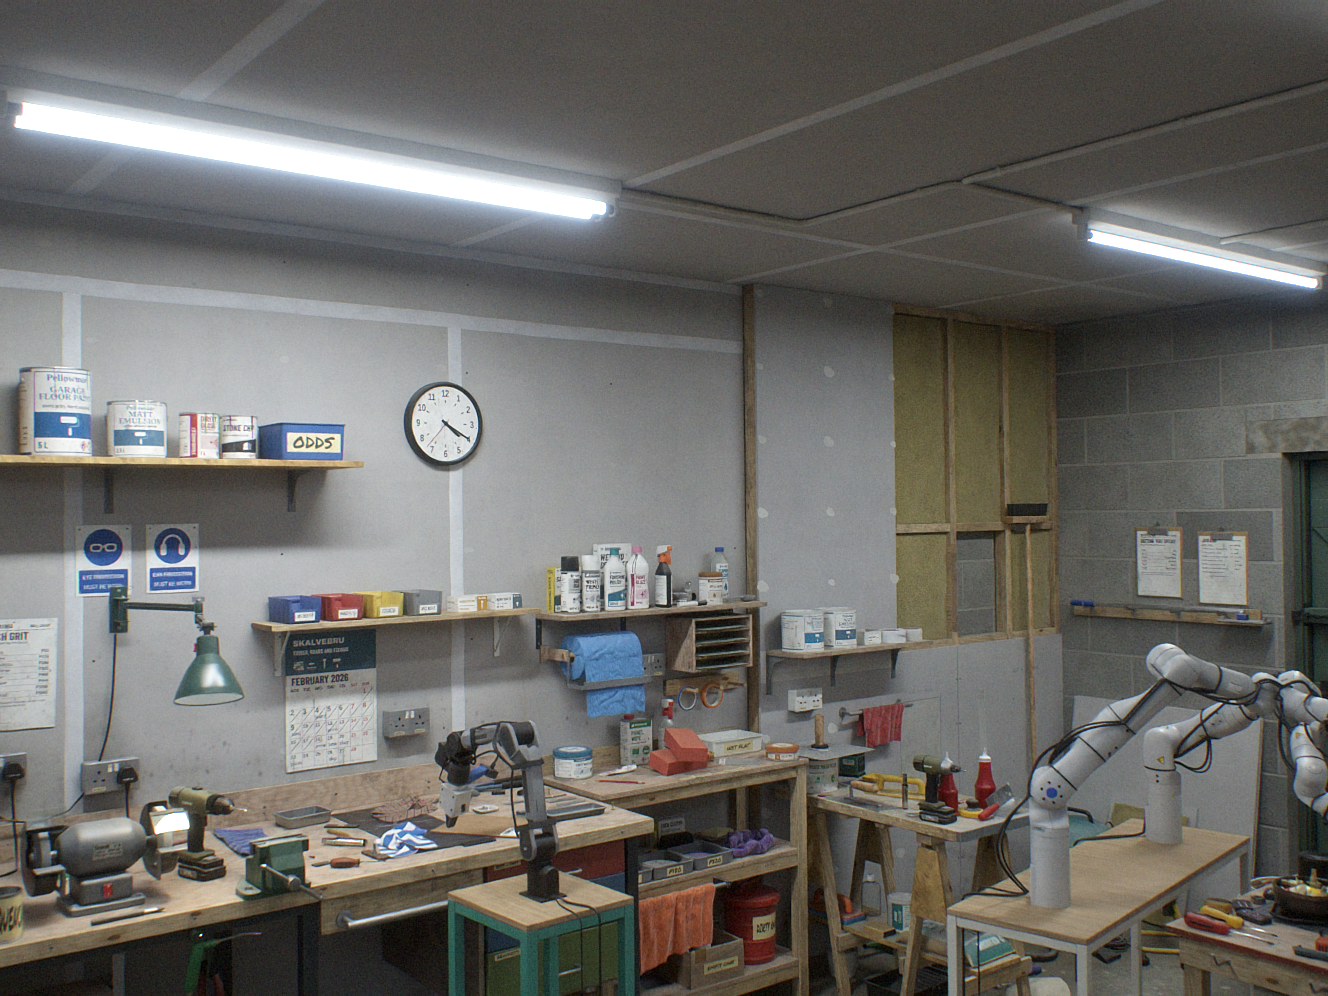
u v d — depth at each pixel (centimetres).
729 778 445.7
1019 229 409.2
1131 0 224.9
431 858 337.5
